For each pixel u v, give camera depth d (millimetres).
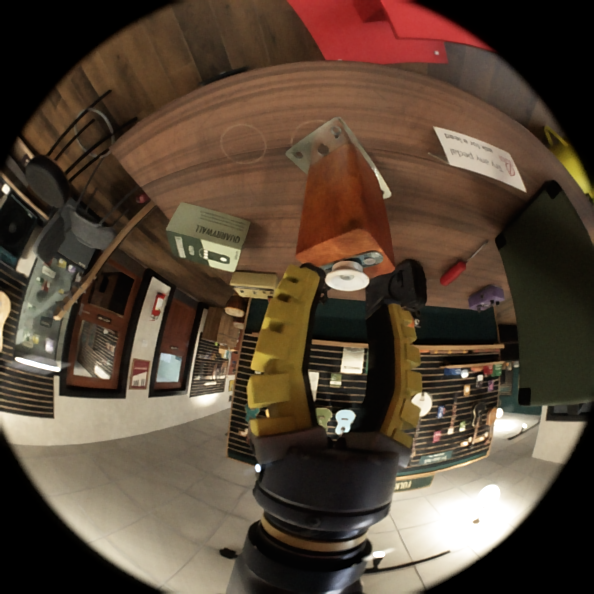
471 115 70
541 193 70
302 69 87
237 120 144
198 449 2375
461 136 97
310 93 111
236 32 190
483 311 1799
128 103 369
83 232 778
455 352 1638
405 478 1328
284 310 73
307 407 55
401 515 978
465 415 1399
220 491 1451
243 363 2088
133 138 137
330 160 169
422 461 1321
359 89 98
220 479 1717
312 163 195
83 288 311
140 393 2265
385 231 148
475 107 59
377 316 98
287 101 122
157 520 599
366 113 121
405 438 52
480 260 276
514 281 153
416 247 307
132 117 464
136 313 2303
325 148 174
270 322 71
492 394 1370
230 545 621
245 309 2439
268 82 102
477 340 1699
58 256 860
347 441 62
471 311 1844
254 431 51
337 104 119
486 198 152
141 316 2427
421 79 64
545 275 91
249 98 119
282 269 483
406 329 86
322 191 159
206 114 132
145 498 806
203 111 128
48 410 610
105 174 786
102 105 287
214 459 2214
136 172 196
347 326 2084
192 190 249
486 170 92
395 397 64
